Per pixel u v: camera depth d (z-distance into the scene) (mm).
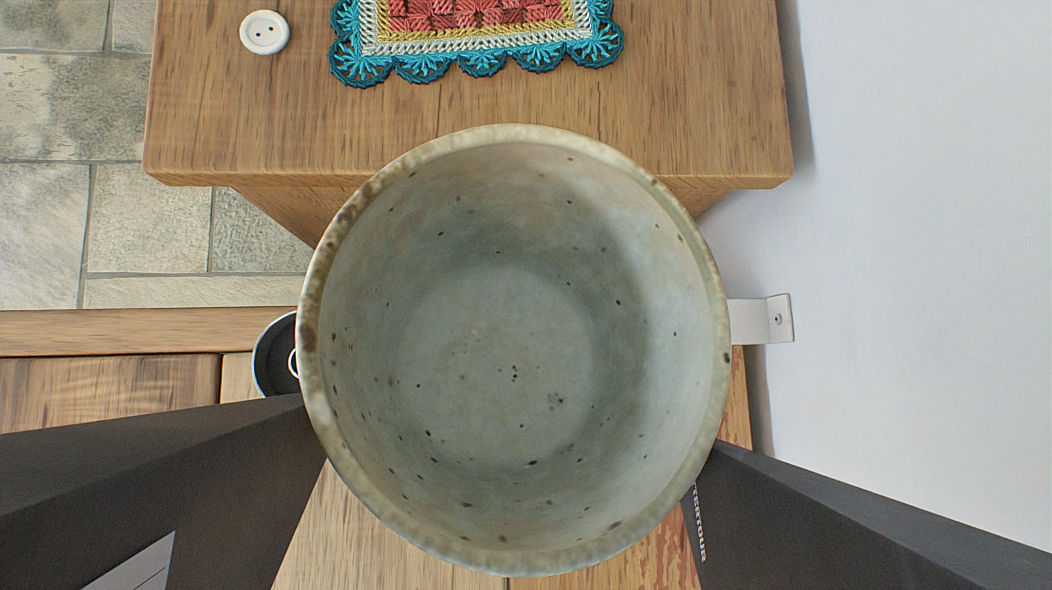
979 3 224
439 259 140
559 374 150
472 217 133
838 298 314
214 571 66
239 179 297
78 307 1058
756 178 319
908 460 264
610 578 348
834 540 62
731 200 443
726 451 95
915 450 260
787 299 360
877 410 284
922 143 254
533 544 95
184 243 1095
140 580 51
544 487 124
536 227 139
